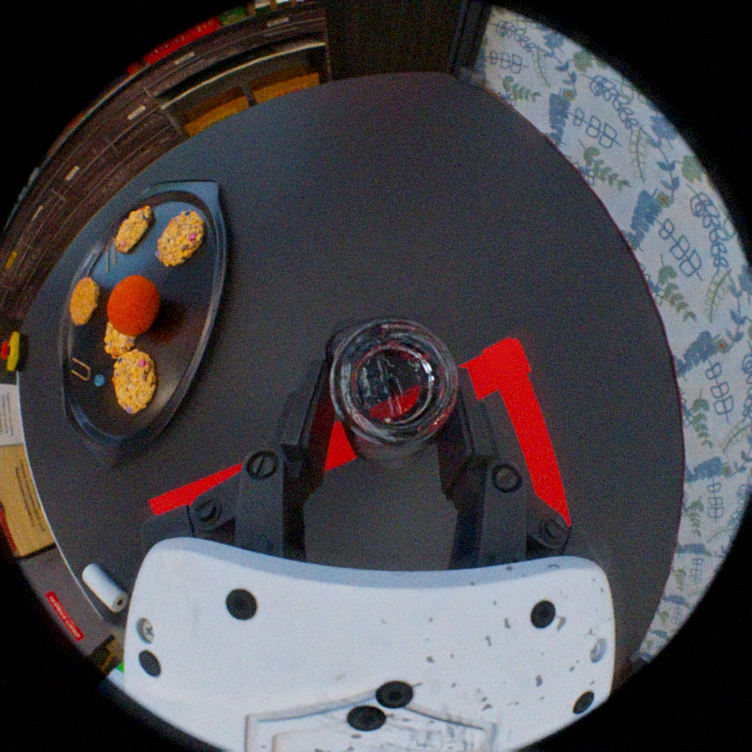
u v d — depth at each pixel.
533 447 0.224
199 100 0.739
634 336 0.233
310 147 0.244
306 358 0.228
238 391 0.225
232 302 0.230
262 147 0.244
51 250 0.643
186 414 0.224
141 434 0.208
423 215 0.237
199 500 0.057
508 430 0.225
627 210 0.204
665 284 0.199
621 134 0.122
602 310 0.234
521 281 0.234
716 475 0.132
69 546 0.203
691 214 0.095
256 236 0.235
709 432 0.158
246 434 0.223
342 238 0.235
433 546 0.218
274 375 0.226
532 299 0.233
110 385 0.223
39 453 0.213
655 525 0.215
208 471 0.220
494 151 0.247
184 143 0.249
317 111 0.250
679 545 0.197
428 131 0.247
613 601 0.207
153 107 0.450
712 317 0.127
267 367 0.227
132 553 0.210
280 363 0.227
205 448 0.222
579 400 0.227
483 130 0.250
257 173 0.241
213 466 0.221
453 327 0.230
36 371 0.223
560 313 0.232
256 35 0.332
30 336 0.228
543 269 0.235
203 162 0.244
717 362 0.133
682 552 0.180
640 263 0.234
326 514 0.219
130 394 0.209
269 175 0.241
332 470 0.222
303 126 0.247
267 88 0.749
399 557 0.217
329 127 0.247
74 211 0.609
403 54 0.855
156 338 0.227
